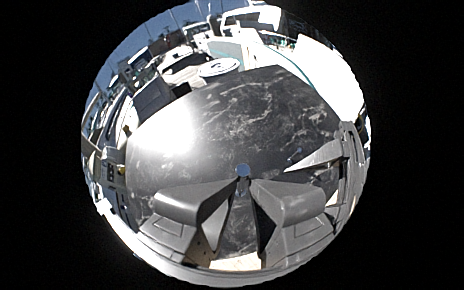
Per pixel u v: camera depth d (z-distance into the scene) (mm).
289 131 364
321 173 263
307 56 608
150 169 418
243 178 88
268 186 52
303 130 351
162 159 426
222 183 70
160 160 426
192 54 3529
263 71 570
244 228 254
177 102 583
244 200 299
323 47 275
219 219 59
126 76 1205
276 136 367
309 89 440
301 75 543
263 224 50
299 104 407
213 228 51
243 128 409
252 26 1108
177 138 456
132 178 420
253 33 1026
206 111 489
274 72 551
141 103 682
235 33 1367
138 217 308
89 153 302
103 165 391
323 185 241
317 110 372
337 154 60
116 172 516
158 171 404
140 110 697
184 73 2412
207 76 972
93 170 228
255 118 418
